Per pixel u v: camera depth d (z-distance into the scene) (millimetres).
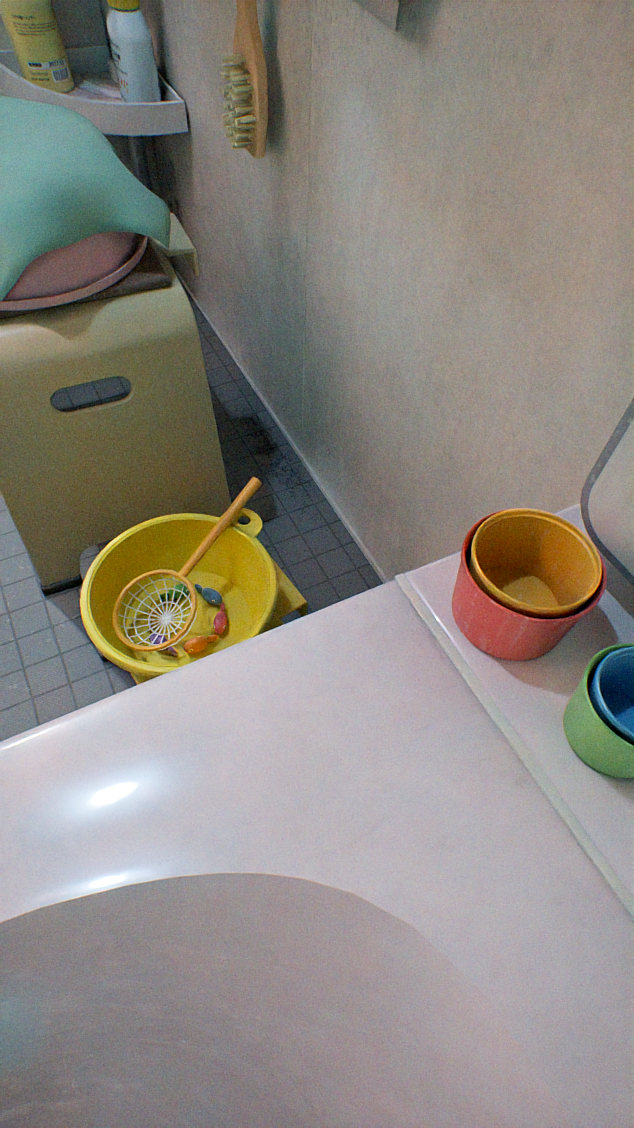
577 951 317
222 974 377
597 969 314
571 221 458
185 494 937
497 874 335
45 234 654
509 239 516
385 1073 350
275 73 760
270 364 1120
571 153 441
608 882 335
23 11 1028
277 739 373
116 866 334
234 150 941
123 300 744
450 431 685
